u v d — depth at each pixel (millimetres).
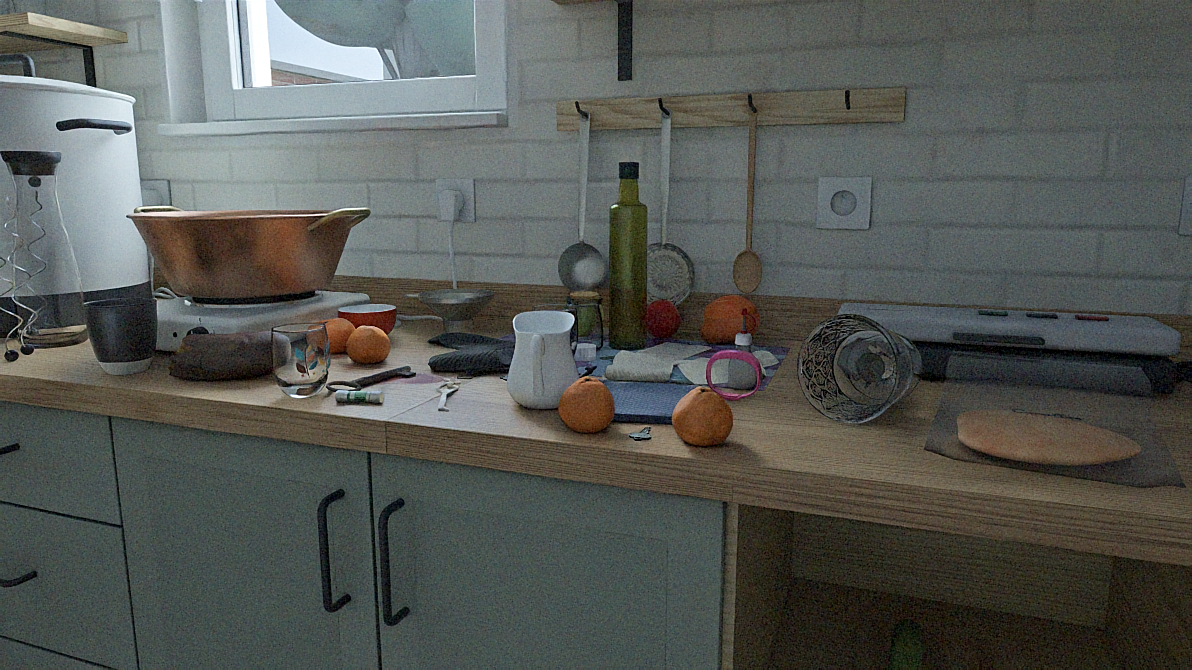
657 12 1259
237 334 993
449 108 1496
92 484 1031
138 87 1668
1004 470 675
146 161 1695
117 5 1650
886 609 1222
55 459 1048
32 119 1221
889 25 1145
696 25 1241
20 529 1100
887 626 1143
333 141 1517
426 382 978
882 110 1151
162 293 1723
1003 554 1201
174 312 1115
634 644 783
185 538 985
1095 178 1087
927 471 673
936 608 1225
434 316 1438
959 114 1132
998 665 1049
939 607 1228
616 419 812
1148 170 1064
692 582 749
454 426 799
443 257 1475
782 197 1239
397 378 1001
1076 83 1076
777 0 1193
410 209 1482
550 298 1394
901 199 1179
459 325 1315
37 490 1073
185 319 1087
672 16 1252
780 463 692
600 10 1291
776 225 1250
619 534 768
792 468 680
